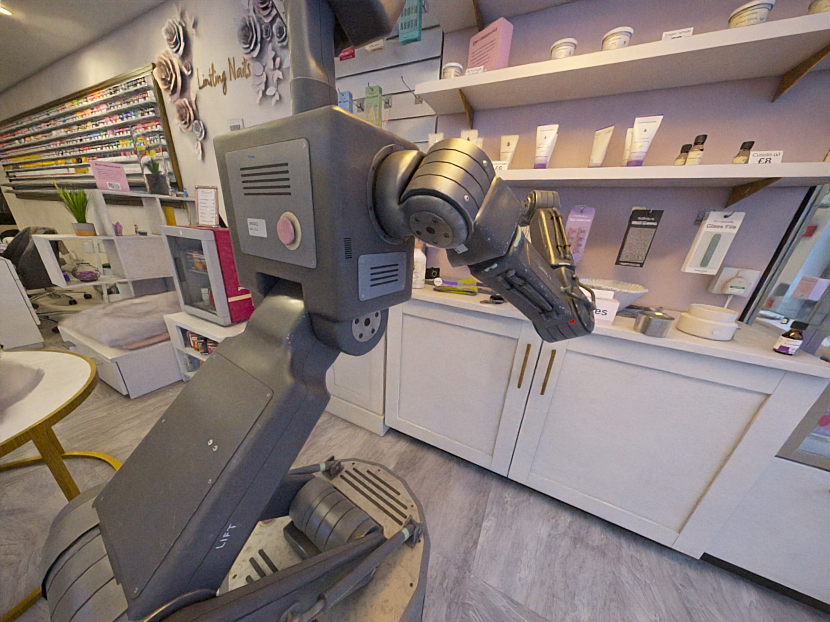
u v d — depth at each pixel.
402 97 1.191
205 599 0.309
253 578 0.611
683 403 0.749
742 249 0.860
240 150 0.360
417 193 0.284
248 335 0.421
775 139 0.768
